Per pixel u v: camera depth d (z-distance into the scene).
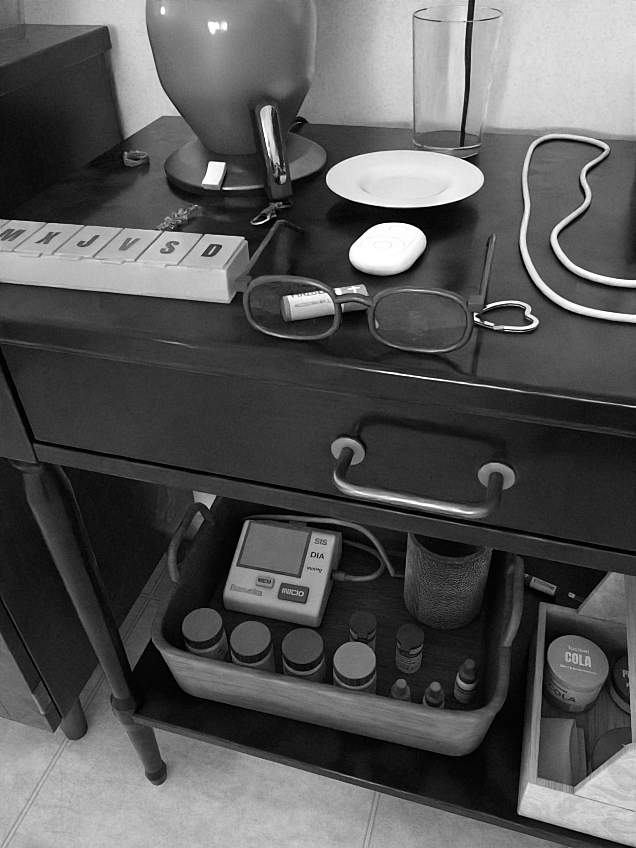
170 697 0.796
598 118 0.651
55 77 0.665
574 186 0.546
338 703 0.709
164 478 0.503
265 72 0.503
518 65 0.643
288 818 0.871
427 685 0.791
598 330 0.382
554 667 0.736
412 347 0.369
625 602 0.691
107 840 0.858
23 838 0.862
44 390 0.482
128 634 1.086
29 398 0.492
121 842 0.855
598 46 0.616
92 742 0.954
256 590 0.855
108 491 0.879
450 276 0.436
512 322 0.392
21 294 0.436
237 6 0.475
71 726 0.927
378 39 0.663
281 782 0.905
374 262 0.432
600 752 0.689
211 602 0.886
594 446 0.381
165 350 0.397
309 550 0.874
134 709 0.779
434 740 0.712
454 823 0.860
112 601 0.933
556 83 0.643
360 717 0.719
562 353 0.366
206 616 0.783
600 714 0.757
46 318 0.413
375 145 0.638
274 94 0.518
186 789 0.902
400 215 0.513
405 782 0.715
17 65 0.599
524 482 0.410
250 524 0.900
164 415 0.463
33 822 0.877
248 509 0.962
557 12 0.609
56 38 0.664
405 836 0.850
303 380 0.382
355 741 0.750
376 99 0.697
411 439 0.415
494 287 0.424
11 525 0.706
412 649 0.770
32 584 0.756
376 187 0.540
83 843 0.856
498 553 0.875
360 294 0.358
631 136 0.652
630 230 0.480
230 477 0.487
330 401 0.415
